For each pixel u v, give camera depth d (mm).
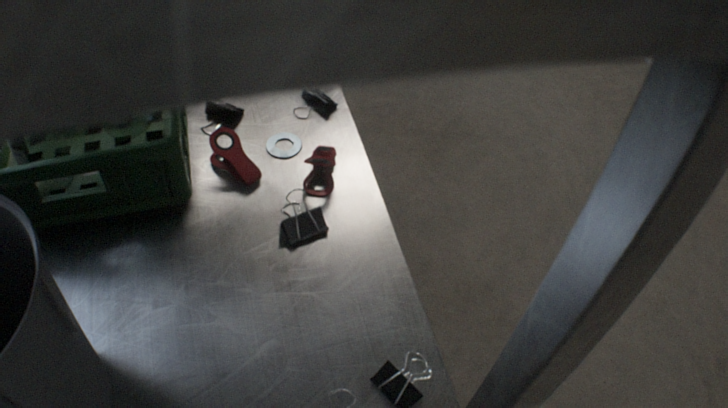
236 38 80
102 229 692
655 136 188
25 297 525
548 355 295
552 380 330
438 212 1060
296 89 90
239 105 857
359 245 697
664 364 855
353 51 87
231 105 846
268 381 576
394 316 634
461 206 1072
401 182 1105
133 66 78
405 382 560
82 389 460
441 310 923
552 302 284
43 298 384
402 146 1171
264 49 82
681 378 835
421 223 1041
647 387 828
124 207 688
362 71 90
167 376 570
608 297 246
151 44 76
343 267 675
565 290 270
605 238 231
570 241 260
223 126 825
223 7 75
